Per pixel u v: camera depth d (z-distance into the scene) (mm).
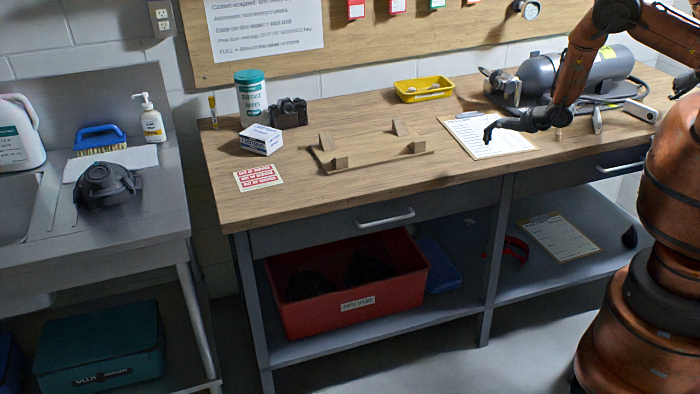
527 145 1778
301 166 1730
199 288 2299
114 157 1846
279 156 1788
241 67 1978
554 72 1921
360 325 2050
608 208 2598
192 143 2095
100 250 1466
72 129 1909
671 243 1501
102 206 1561
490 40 2237
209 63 1935
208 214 2283
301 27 1968
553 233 2451
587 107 1978
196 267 2286
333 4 1960
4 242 1889
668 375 1672
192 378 1923
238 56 1953
